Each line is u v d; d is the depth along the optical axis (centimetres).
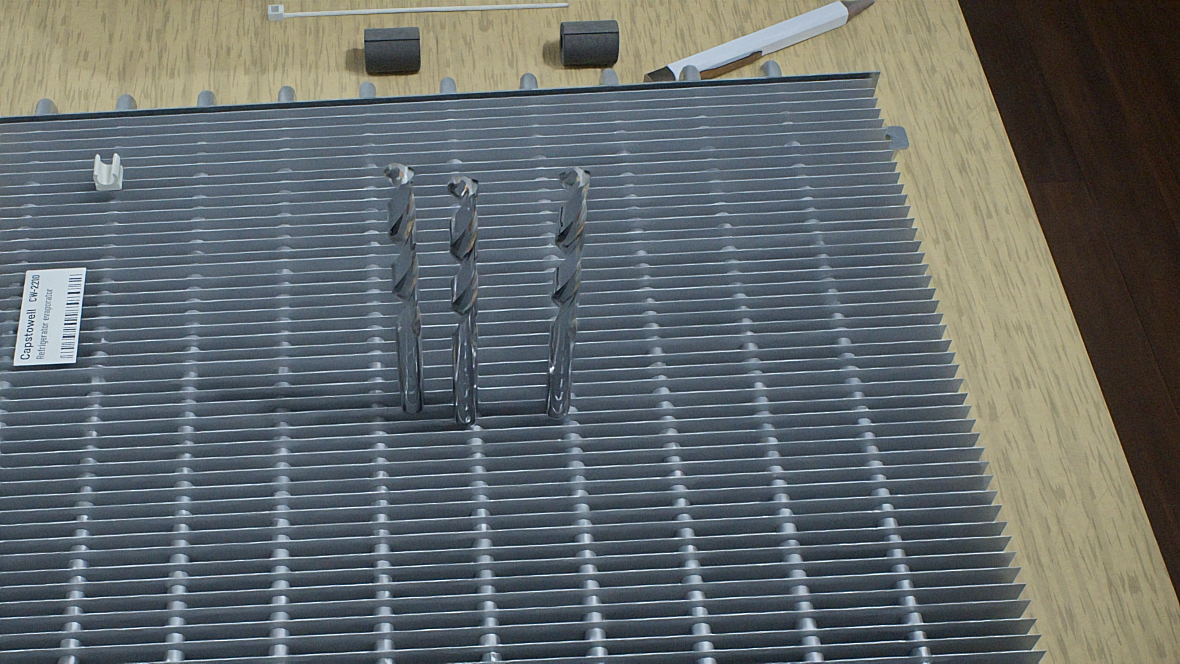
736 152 67.1
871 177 66.0
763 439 58.8
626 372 60.4
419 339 55.9
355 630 55.2
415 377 57.5
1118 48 194.5
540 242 64.6
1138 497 62.3
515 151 67.6
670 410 59.2
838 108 68.9
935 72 76.8
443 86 70.7
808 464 58.1
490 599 55.0
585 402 59.8
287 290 63.6
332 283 63.3
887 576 54.8
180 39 78.8
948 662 53.2
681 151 67.0
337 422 60.2
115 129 69.0
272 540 57.0
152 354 61.5
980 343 66.9
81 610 55.7
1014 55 194.0
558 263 63.8
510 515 56.6
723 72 76.5
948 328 67.4
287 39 78.8
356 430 59.5
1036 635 53.1
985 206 71.6
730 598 54.3
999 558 55.3
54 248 65.8
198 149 68.5
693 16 79.4
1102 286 172.1
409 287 53.7
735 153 67.2
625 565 56.0
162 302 63.9
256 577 55.7
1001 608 54.3
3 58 78.2
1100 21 197.5
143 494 58.0
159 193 67.0
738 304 62.4
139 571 56.2
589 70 77.2
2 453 59.9
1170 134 185.7
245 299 63.0
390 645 54.3
